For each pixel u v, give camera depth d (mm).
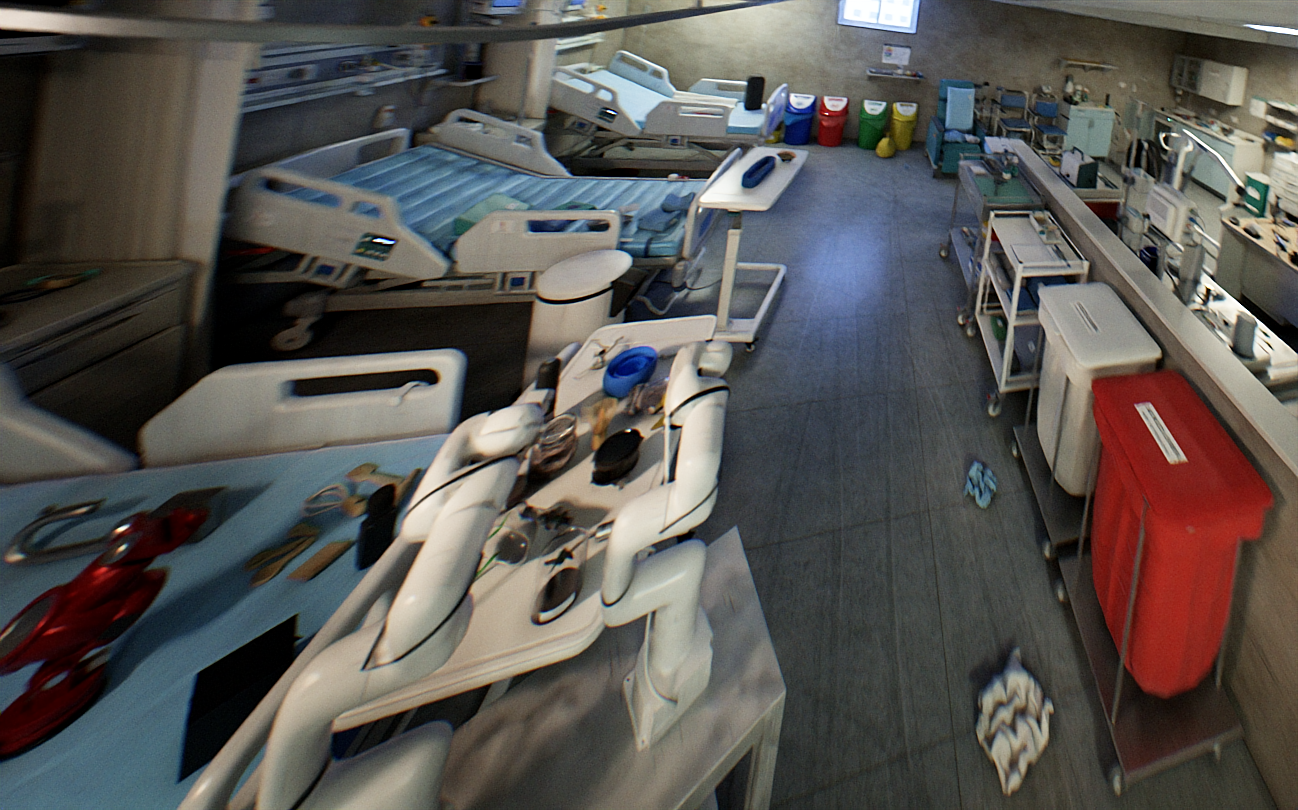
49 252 1611
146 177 1681
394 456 1310
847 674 1412
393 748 646
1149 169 5974
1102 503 1550
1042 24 7146
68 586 826
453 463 748
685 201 2840
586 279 2025
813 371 2481
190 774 795
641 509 821
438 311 2489
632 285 2078
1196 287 2478
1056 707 1412
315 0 2349
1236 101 6634
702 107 4068
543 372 1166
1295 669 1294
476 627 847
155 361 1625
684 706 874
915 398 2413
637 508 821
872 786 1221
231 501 1158
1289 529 1364
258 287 2289
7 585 970
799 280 3204
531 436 840
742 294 2980
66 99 1602
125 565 855
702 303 2847
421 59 2730
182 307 1741
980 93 6885
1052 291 2175
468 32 665
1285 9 817
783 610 1532
